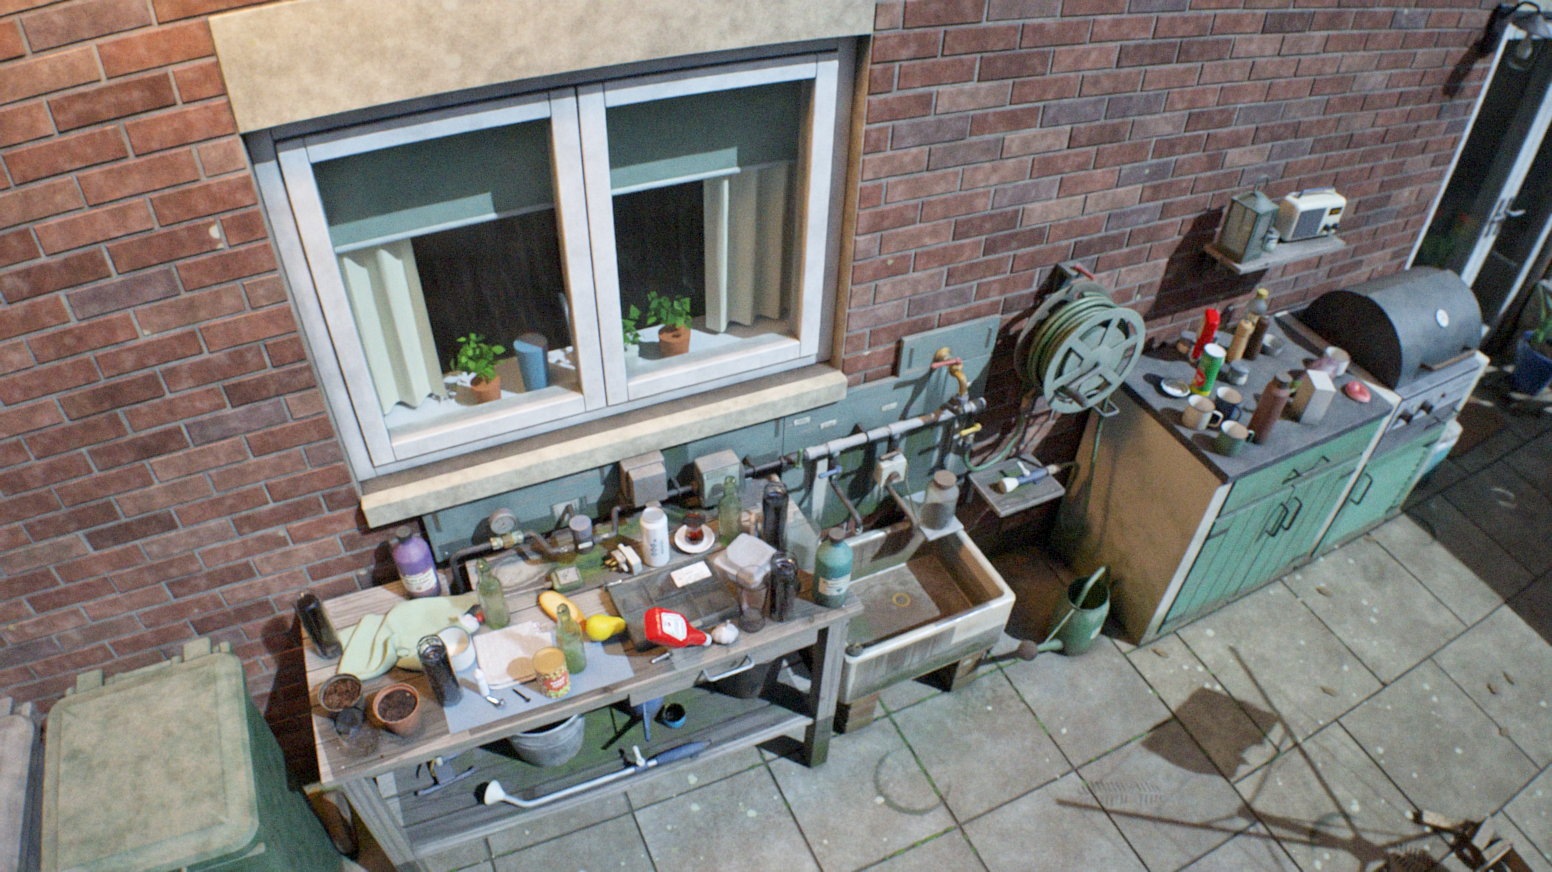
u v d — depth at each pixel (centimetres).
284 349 185.7
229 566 213.7
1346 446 295.4
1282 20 241.2
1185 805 276.7
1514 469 399.3
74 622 203.1
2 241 146.4
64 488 181.4
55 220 149.1
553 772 254.8
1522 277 441.7
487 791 242.4
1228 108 255.3
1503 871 231.7
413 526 230.4
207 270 168.1
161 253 161.9
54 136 140.6
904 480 298.9
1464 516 374.6
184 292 169.0
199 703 190.1
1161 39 229.1
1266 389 265.4
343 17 150.5
